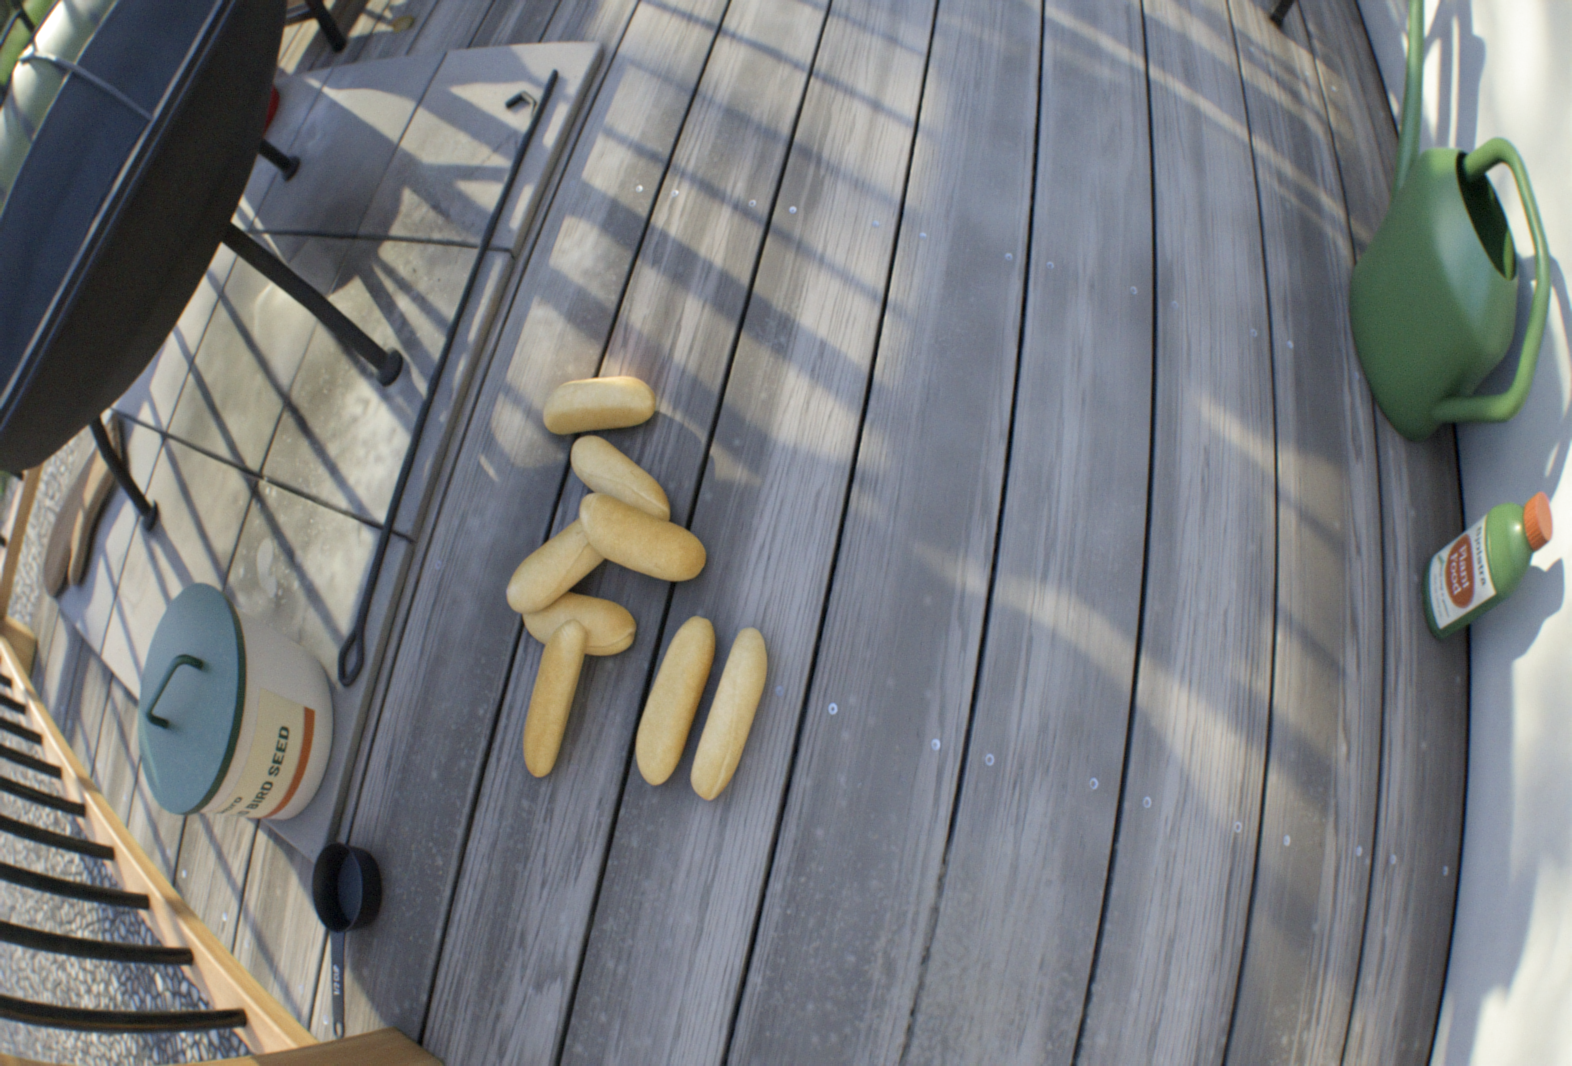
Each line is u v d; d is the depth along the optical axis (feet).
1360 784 1.591
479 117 2.869
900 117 2.527
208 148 1.519
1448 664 1.595
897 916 1.781
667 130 2.703
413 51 3.280
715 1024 1.776
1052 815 1.778
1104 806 1.756
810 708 1.979
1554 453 1.138
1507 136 1.273
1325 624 1.746
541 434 2.389
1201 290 2.122
